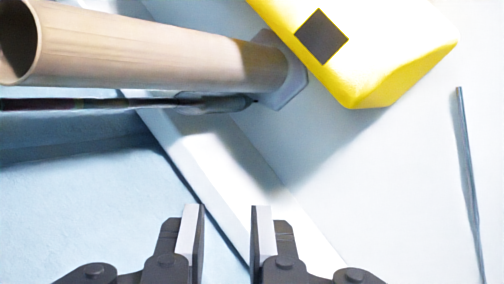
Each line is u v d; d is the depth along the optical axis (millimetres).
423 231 386
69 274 143
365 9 299
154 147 376
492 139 363
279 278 144
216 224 365
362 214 404
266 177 414
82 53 220
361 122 401
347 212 409
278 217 383
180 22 464
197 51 298
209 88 331
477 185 368
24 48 236
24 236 246
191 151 362
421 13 329
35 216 259
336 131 409
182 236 167
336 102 408
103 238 281
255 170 408
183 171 364
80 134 328
